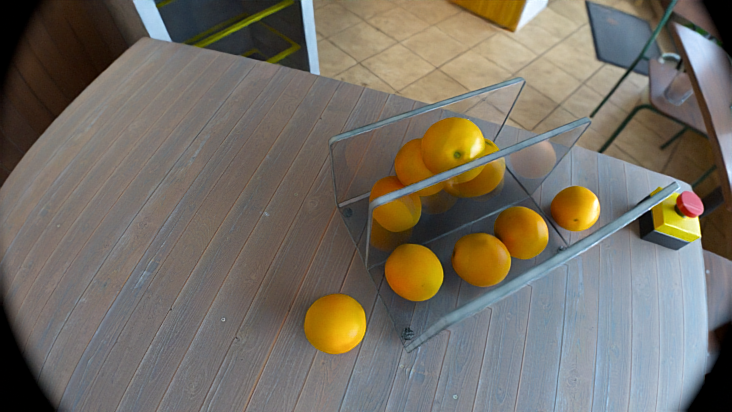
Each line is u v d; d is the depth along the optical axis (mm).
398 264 366
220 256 437
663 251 459
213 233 454
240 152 528
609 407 350
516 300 419
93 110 572
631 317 408
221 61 647
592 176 528
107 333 376
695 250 461
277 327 393
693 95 1126
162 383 352
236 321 395
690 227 421
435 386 365
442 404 355
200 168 510
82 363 354
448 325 212
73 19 1069
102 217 459
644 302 418
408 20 2047
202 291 412
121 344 371
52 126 551
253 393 354
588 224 429
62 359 353
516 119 1625
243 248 444
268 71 633
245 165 515
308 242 452
